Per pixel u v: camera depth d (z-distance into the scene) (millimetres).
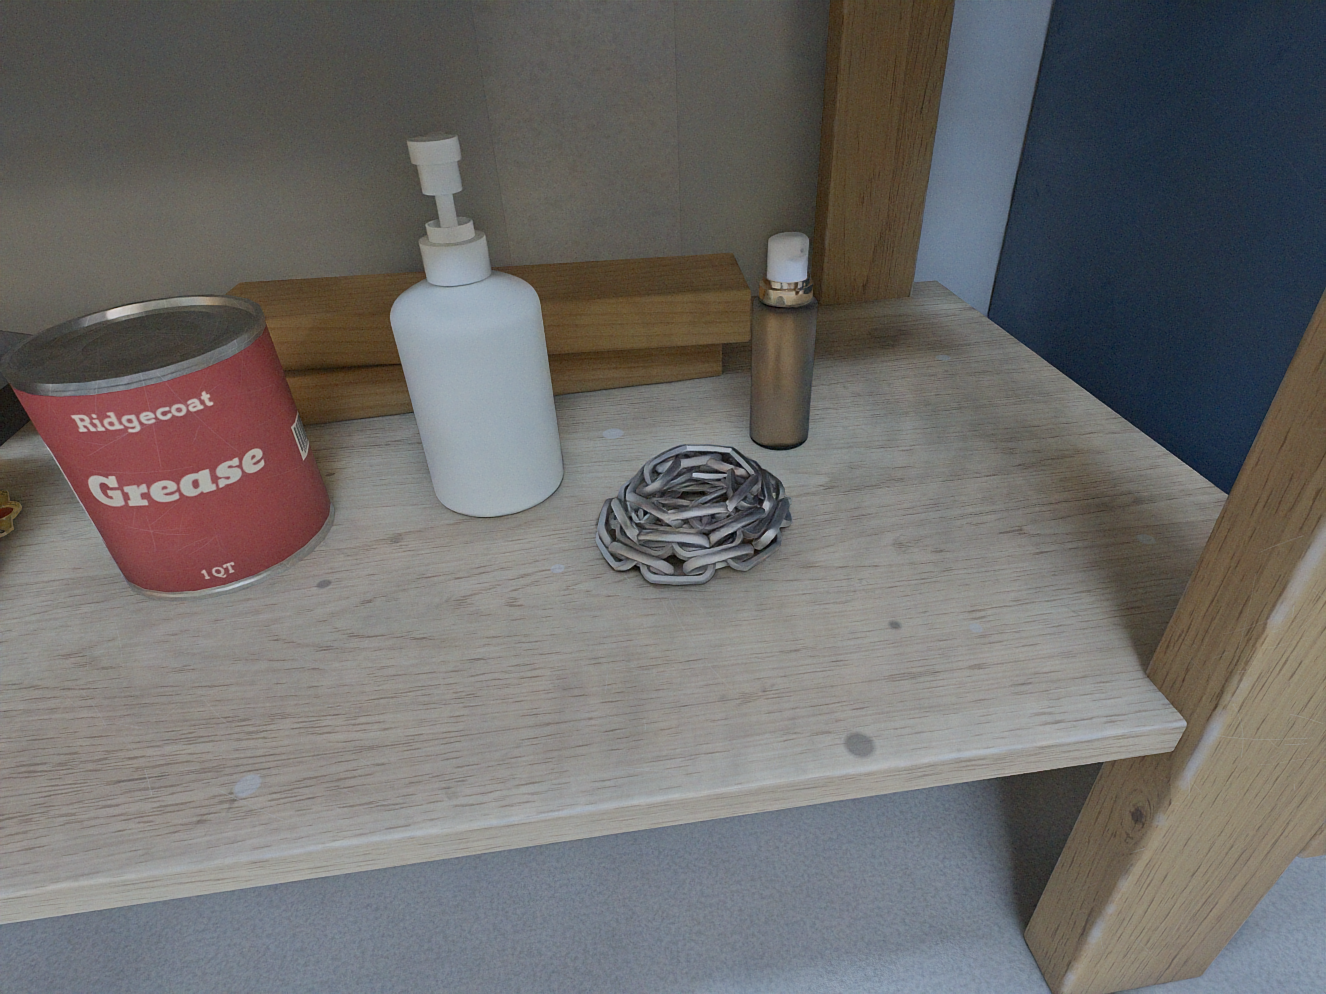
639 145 659
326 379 515
